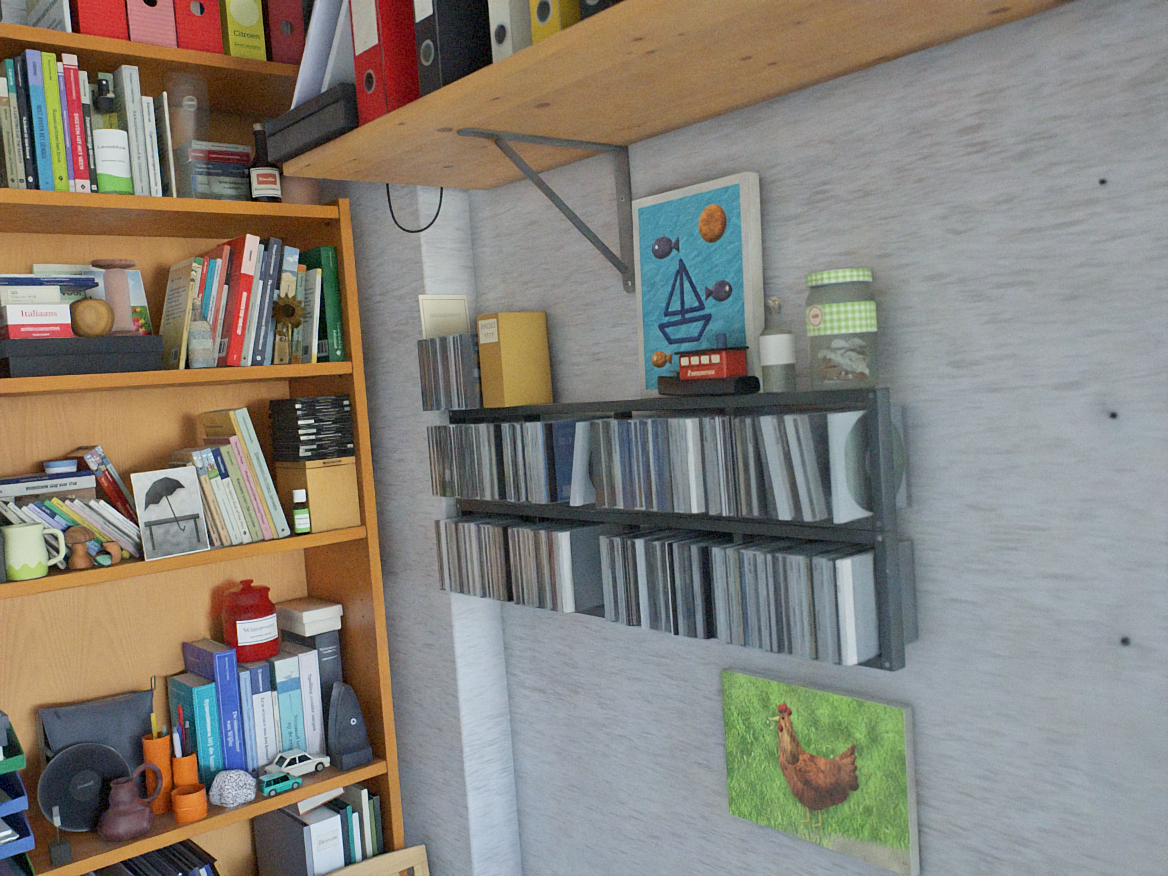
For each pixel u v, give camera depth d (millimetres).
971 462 1230
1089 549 1135
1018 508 1192
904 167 1260
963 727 1270
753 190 1411
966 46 1188
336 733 1968
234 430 1830
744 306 1418
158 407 1997
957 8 1084
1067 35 1103
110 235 1941
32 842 1542
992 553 1221
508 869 1993
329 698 2043
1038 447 1168
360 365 1961
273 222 1930
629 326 1647
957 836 1290
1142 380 1078
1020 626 1203
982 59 1175
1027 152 1147
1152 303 1064
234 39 1826
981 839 1266
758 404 1352
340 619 2085
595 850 1835
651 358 1558
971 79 1187
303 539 1889
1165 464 1069
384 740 1993
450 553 1829
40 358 1630
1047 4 1093
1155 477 1078
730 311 1437
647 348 1564
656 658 1671
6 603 1831
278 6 1899
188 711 1904
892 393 1301
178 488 1768
